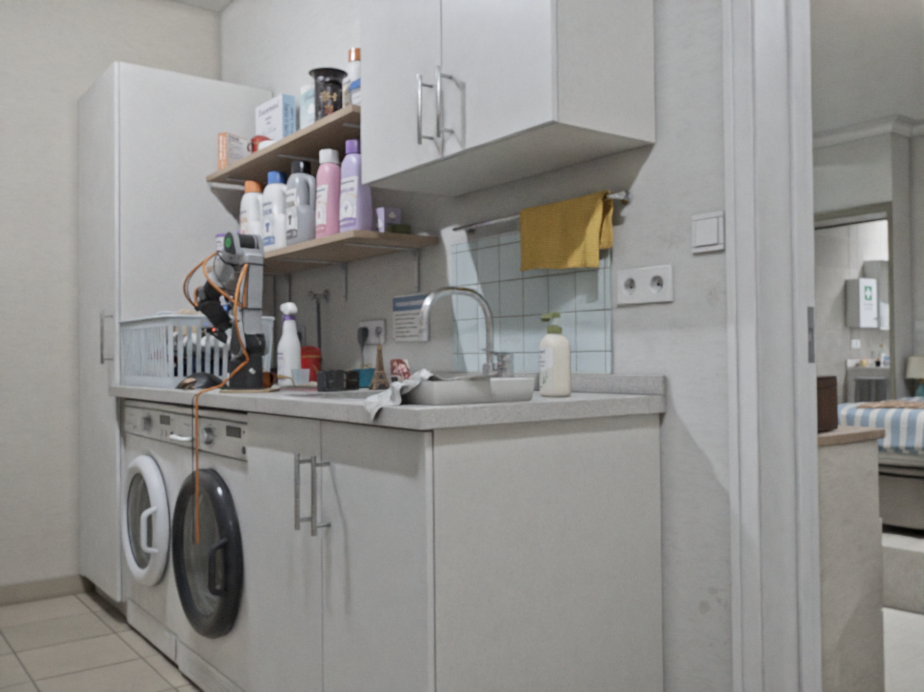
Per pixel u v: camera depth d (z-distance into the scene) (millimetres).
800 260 1786
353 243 2562
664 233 1913
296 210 2773
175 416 2722
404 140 2187
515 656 1654
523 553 1671
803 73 1829
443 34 2049
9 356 3509
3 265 3502
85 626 3190
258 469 2134
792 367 1782
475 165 2135
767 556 1716
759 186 1725
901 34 4773
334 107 2677
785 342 1769
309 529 1908
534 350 2252
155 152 3293
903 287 6601
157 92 3302
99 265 3381
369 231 2469
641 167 1967
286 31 3488
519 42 1824
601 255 2057
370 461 1694
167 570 2801
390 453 1634
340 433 1793
